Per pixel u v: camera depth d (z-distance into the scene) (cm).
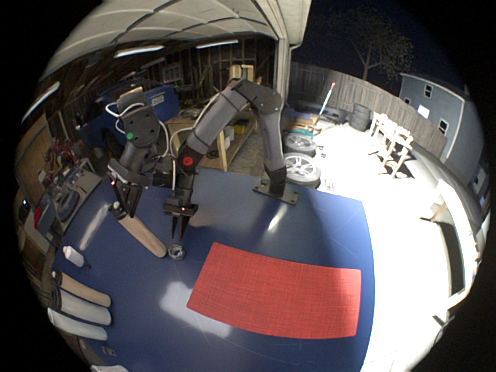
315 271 38.8
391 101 417.2
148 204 56.0
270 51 322.7
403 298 69.2
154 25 80.4
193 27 133.5
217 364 18.9
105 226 45.4
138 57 265.2
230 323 28.6
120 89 236.2
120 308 24.4
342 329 24.2
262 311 31.3
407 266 94.1
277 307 32.0
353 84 458.0
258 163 220.3
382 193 179.9
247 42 311.5
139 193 27.4
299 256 42.8
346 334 22.6
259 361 20.3
